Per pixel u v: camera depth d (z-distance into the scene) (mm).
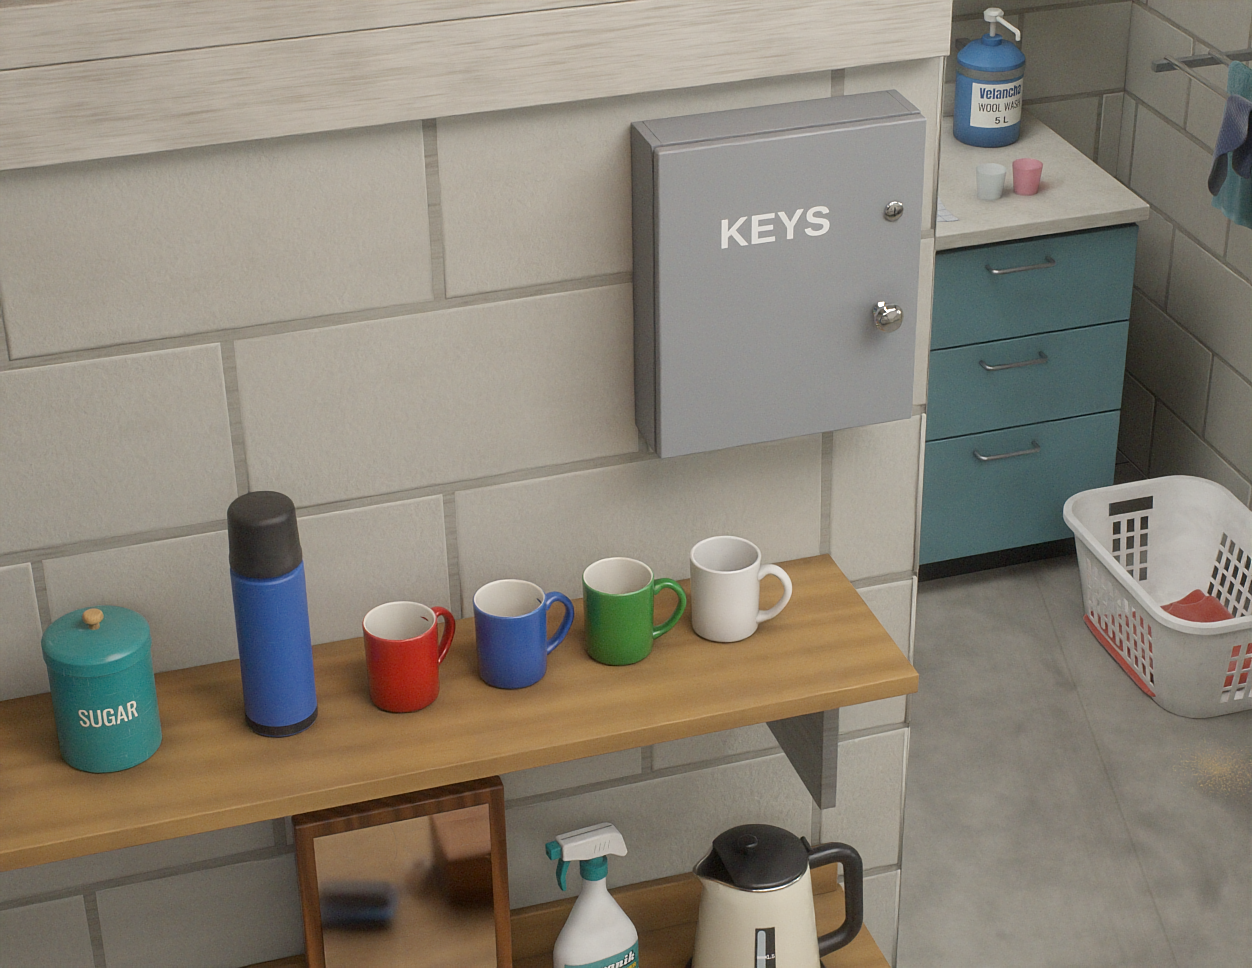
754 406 2591
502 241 2511
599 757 2872
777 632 2679
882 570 2869
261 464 2547
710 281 2502
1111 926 4358
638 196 2503
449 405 2583
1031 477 5272
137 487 2516
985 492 5253
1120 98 5621
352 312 2498
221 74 2302
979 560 5428
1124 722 4918
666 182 2432
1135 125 5587
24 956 2752
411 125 2419
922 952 4303
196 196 2385
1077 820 4634
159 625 2601
